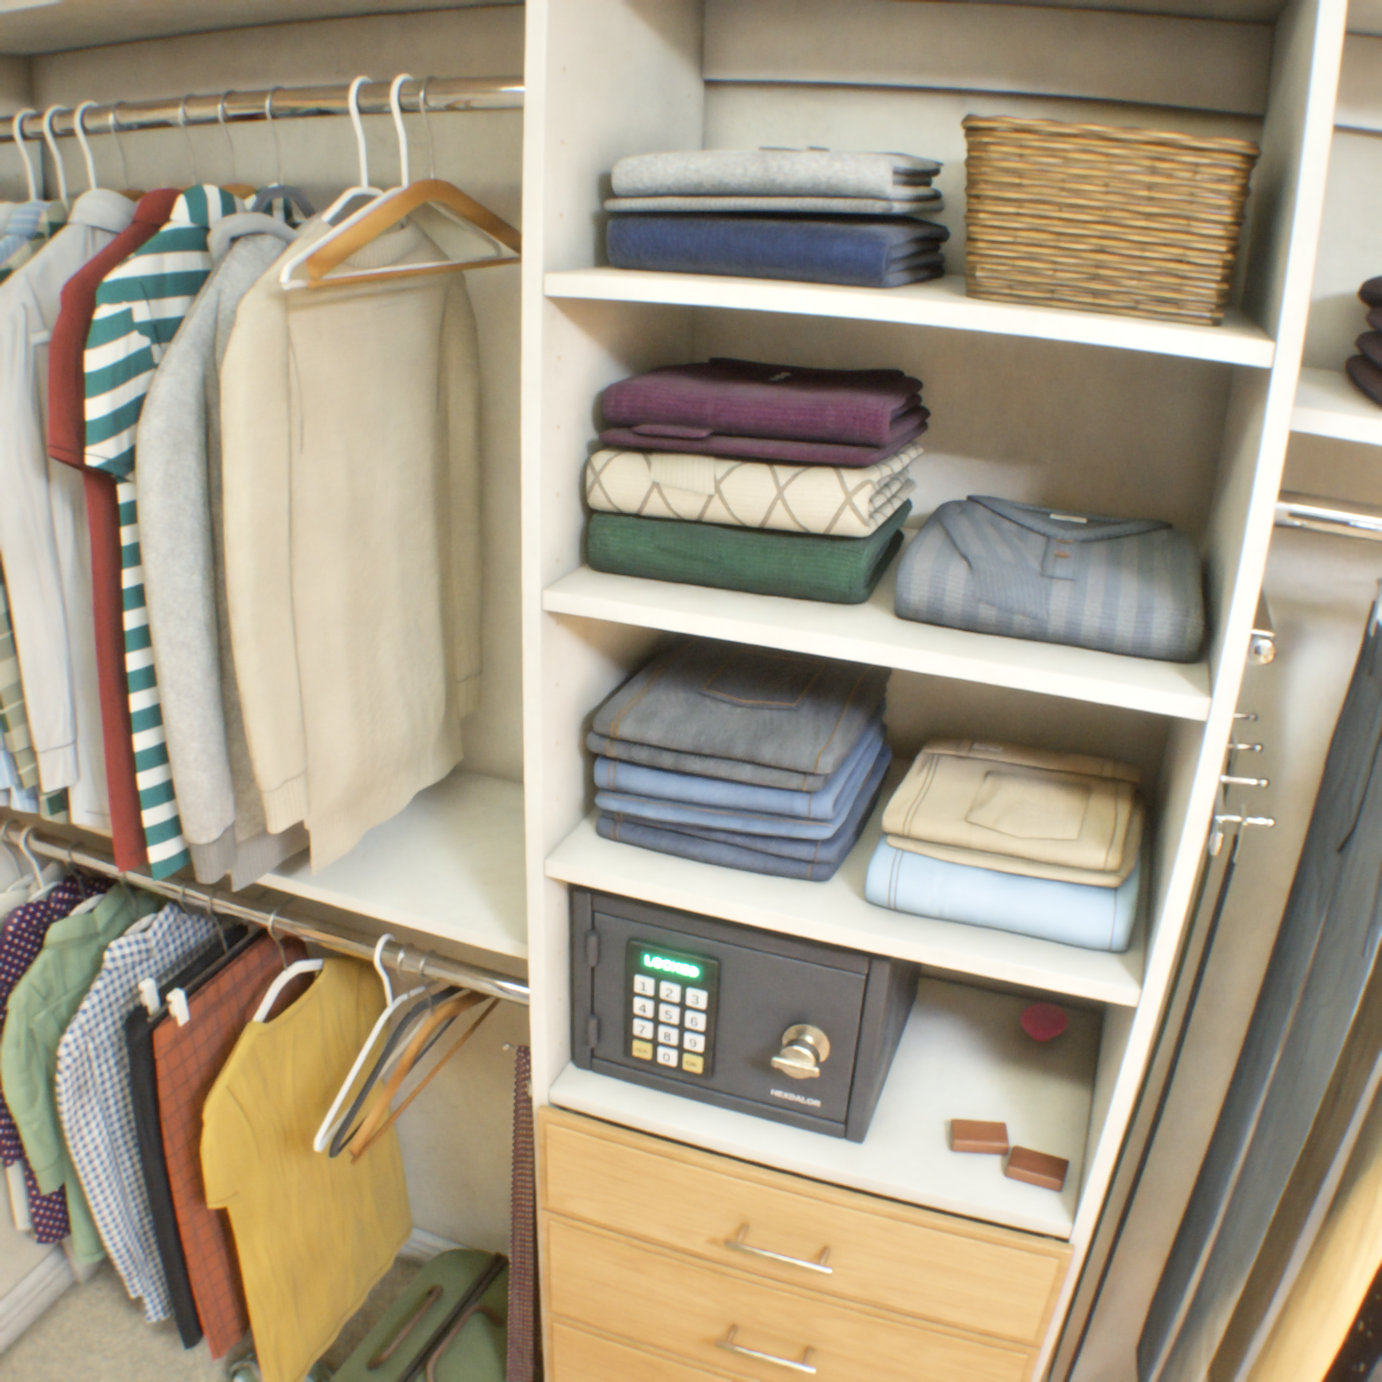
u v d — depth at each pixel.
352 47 1.418
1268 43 1.078
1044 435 1.335
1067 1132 1.343
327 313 1.157
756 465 1.117
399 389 1.301
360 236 1.061
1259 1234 1.031
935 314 0.939
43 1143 1.720
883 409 1.074
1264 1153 1.071
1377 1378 1.112
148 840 1.314
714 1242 1.367
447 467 1.444
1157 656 1.038
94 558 1.225
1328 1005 0.979
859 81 1.237
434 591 1.443
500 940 1.389
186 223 1.170
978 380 1.340
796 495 1.089
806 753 1.182
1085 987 1.104
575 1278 1.480
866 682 1.335
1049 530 1.197
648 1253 1.415
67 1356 1.980
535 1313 1.722
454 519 1.479
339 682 1.290
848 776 1.289
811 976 1.266
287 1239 1.714
